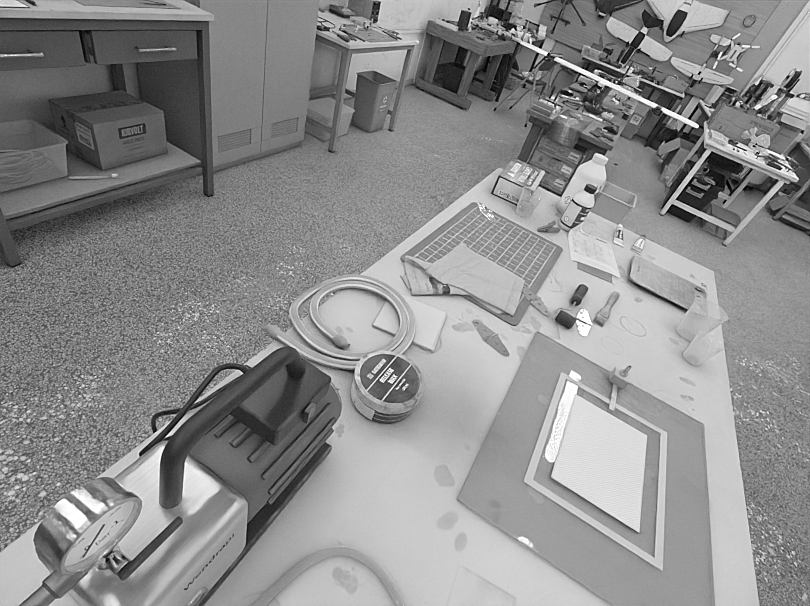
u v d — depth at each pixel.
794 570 1.680
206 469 0.396
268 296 1.993
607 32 6.280
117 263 1.889
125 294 1.777
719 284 3.471
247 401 0.426
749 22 5.554
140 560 0.314
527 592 0.525
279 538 0.495
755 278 3.773
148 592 0.318
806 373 2.813
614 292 1.115
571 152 3.140
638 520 0.635
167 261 1.981
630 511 0.643
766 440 2.208
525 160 3.275
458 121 4.773
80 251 1.882
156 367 1.572
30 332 1.538
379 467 0.592
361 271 2.320
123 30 1.639
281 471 0.451
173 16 1.742
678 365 0.965
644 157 5.879
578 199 1.267
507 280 1.019
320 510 0.530
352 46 2.823
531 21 6.682
